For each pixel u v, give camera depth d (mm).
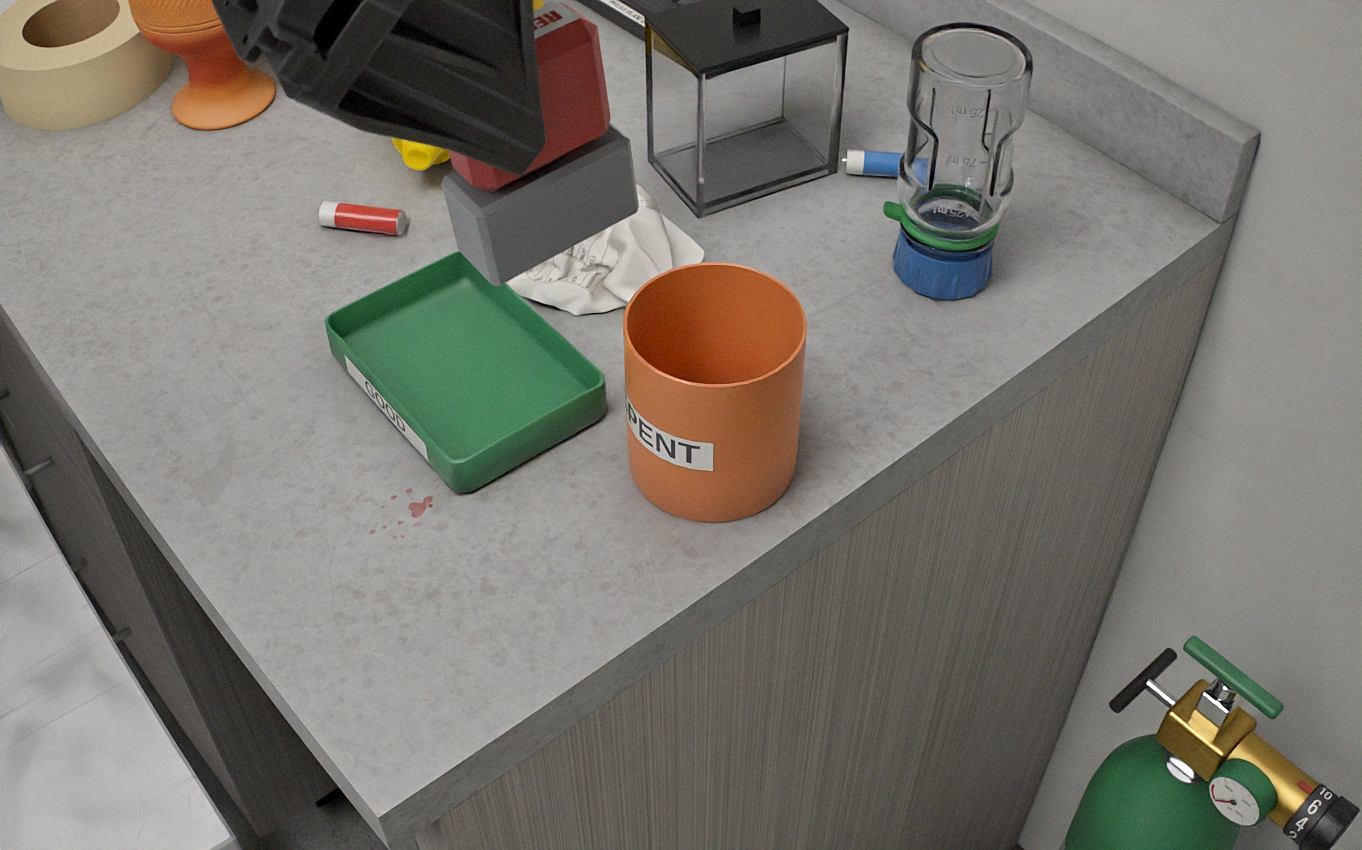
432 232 831
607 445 717
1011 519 866
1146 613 1098
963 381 747
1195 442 971
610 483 700
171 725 1629
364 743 600
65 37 961
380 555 670
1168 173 850
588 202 429
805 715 820
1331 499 894
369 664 628
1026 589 961
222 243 827
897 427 725
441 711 612
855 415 731
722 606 673
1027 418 794
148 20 839
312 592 655
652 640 646
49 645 599
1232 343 903
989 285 798
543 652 633
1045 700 1162
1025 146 888
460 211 418
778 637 734
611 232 787
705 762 764
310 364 757
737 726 764
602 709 652
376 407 735
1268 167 814
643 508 690
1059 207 846
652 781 733
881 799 1013
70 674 589
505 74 374
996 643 984
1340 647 946
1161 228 834
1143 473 997
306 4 312
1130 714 1174
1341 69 741
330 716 609
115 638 1404
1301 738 1019
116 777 555
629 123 903
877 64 950
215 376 751
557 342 740
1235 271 873
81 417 731
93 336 773
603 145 422
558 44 390
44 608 613
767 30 792
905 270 789
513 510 689
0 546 636
